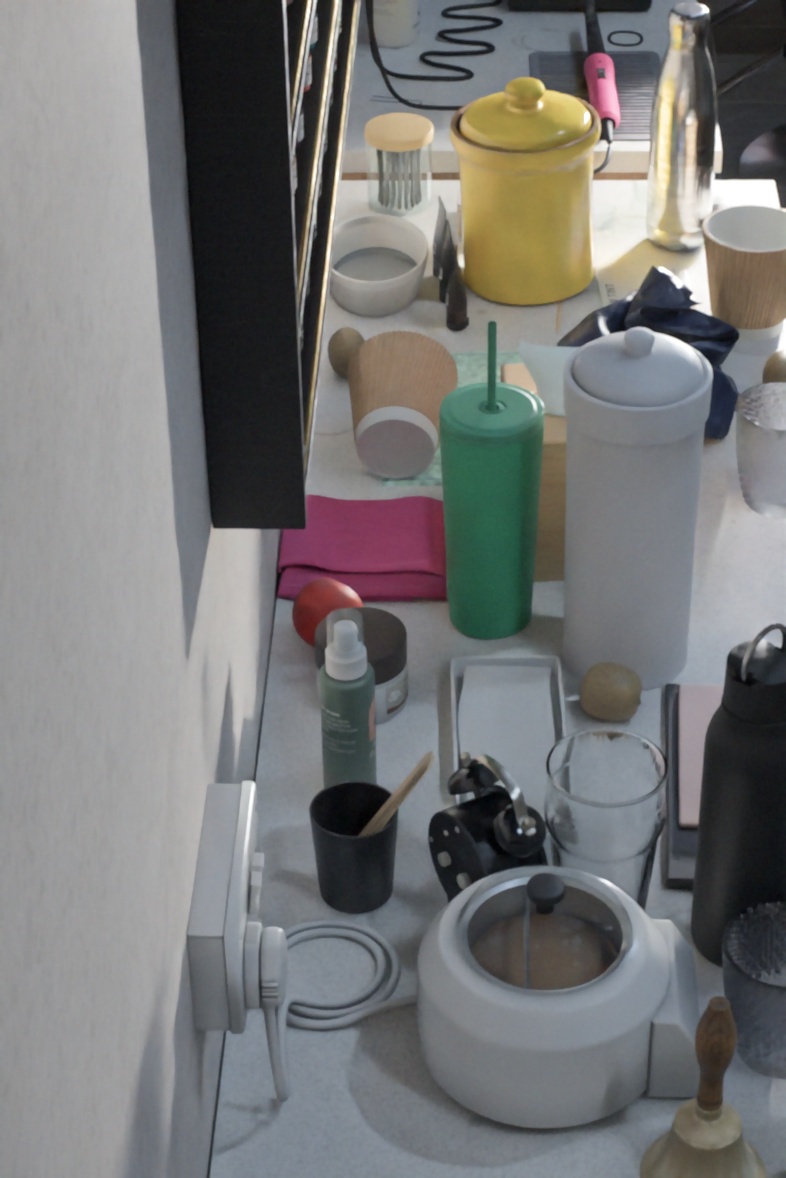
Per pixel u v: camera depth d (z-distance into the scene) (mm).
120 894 1259
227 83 1487
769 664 1673
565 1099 1655
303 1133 1688
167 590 1443
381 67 2945
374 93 3025
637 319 2397
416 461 2313
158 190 1392
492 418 2024
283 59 1476
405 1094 1715
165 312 1427
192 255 1557
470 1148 1674
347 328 2471
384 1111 1702
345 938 1841
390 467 2320
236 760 1856
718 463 2346
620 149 2887
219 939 1544
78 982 1128
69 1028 1103
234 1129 1692
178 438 1492
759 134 4951
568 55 3096
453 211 2770
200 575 1612
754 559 2219
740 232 2543
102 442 1193
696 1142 1604
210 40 1471
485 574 2089
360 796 1868
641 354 1931
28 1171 1002
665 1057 1677
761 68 4485
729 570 2207
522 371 2210
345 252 2662
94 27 1158
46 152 1034
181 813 1516
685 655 2090
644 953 1668
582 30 3165
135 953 1315
